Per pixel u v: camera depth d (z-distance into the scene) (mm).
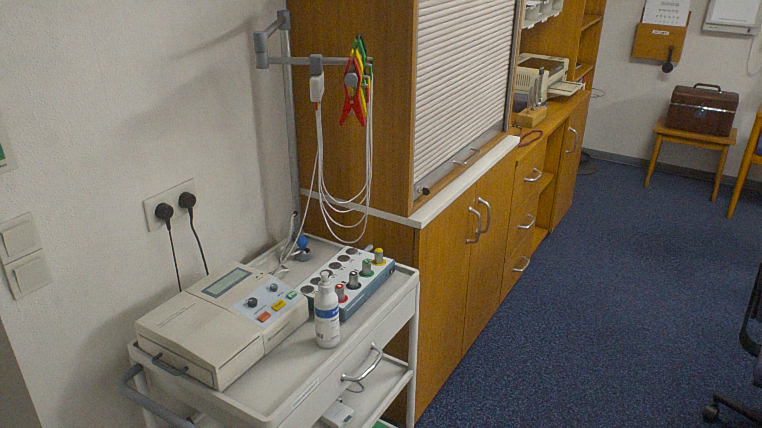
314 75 1233
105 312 1334
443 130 1785
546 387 2320
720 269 3086
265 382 1234
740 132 3889
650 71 4033
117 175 1273
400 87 1509
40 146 1110
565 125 2976
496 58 2024
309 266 1635
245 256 1715
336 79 1607
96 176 1229
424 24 1515
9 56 1022
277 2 1568
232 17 1444
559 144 3029
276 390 1213
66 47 1106
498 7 1924
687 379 2360
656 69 4008
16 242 1104
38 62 1068
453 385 2329
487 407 2226
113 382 1404
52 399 1268
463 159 1980
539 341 2568
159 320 1271
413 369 1736
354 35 1520
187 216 1479
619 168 4290
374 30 1483
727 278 3011
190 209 1443
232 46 1468
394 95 1529
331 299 1276
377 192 1690
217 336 1233
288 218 1851
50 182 1145
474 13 1773
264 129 1649
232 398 1193
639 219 3584
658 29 3835
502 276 2588
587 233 3426
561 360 2460
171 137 1374
